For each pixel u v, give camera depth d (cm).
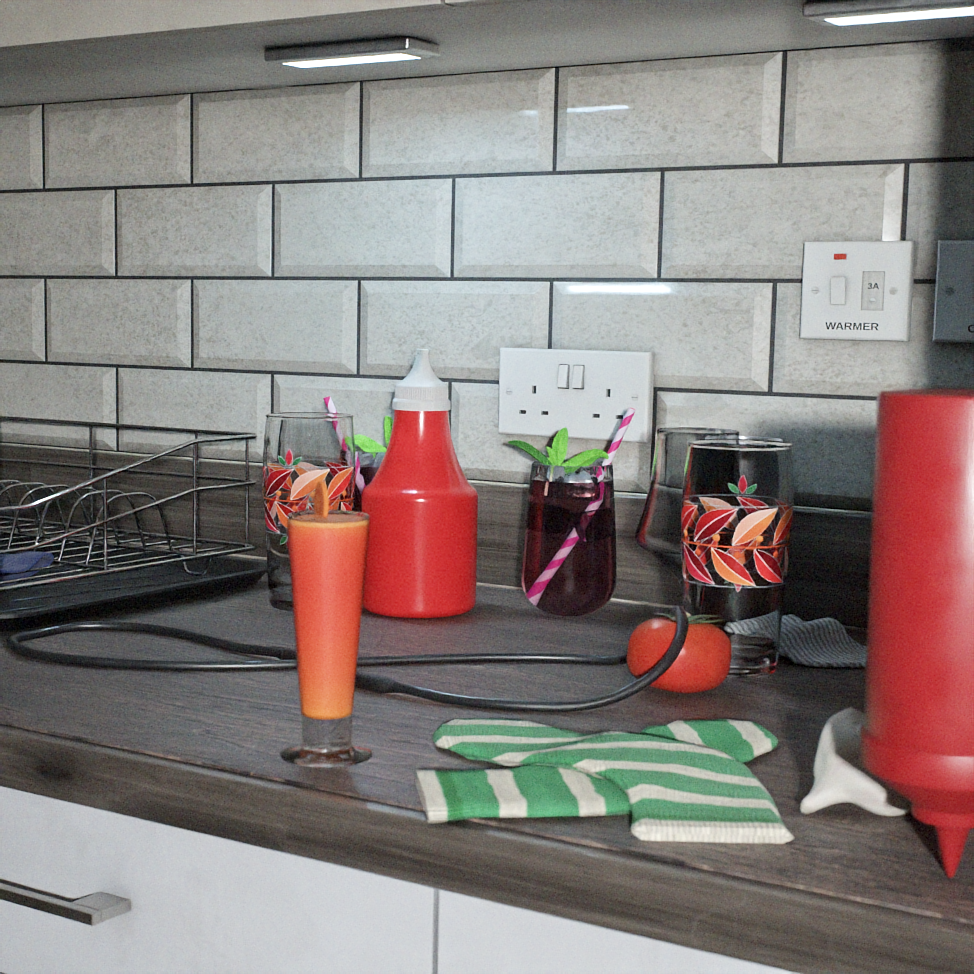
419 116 151.6
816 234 132.9
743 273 136.9
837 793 82.6
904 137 128.4
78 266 176.2
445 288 152.2
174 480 170.5
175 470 170.3
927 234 128.2
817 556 134.5
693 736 95.3
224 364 167.2
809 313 132.9
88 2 120.0
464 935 84.1
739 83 135.0
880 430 71.4
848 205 131.2
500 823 80.9
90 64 146.0
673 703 106.3
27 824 100.5
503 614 136.4
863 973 70.4
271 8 111.3
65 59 143.2
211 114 164.5
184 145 167.1
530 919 81.9
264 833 87.5
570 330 145.5
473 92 148.3
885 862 76.1
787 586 136.1
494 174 148.7
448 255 152.0
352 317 158.3
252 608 137.3
